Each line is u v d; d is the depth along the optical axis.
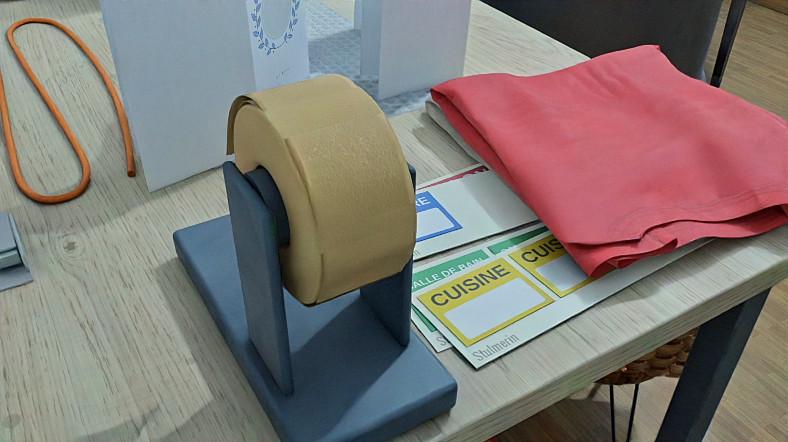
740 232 0.488
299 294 0.318
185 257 0.440
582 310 0.433
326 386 0.358
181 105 0.508
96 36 0.761
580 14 1.101
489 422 0.378
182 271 0.459
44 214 0.506
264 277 0.310
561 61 0.728
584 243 0.449
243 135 0.317
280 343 0.327
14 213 0.506
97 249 0.476
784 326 1.524
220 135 0.543
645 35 1.115
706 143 0.536
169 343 0.409
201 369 0.394
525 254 0.473
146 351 0.404
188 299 0.438
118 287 0.446
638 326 0.426
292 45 0.639
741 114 0.560
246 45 0.521
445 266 0.465
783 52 2.691
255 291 0.334
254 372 0.365
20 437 0.357
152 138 0.505
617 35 1.112
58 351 0.403
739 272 0.467
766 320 1.537
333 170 0.276
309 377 0.362
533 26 1.145
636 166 0.520
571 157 0.518
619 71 0.630
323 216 0.275
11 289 0.443
